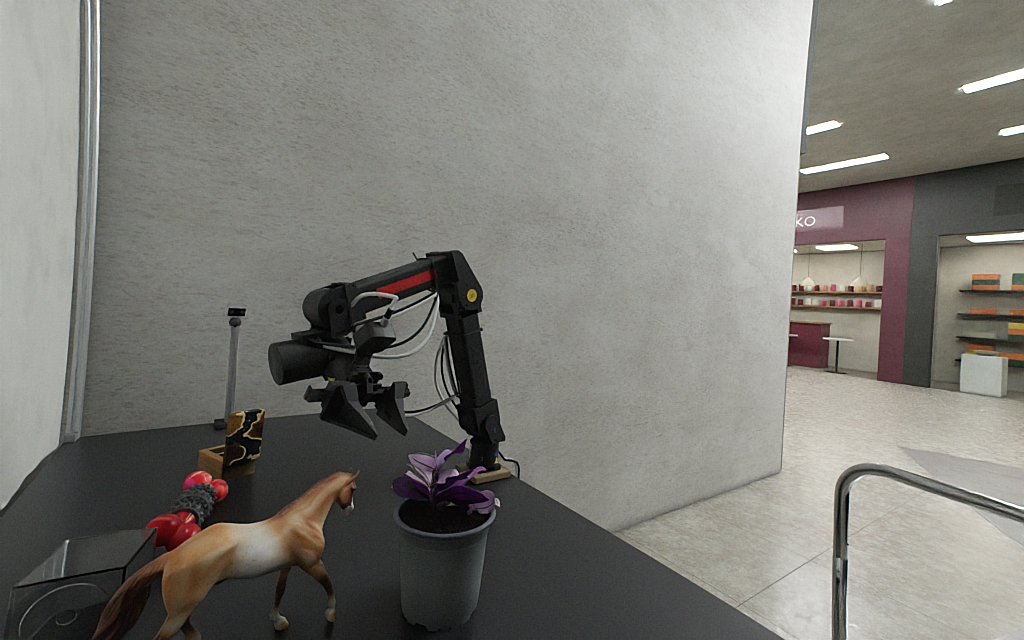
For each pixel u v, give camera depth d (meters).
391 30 1.471
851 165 8.132
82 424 1.083
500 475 0.919
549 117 1.868
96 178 1.040
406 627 0.496
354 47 1.405
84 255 1.026
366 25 1.424
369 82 1.435
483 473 0.912
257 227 1.269
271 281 1.295
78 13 1.006
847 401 6.255
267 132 1.276
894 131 6.654
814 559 2.082
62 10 0.908
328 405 0.601
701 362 2.580
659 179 2.300
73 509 0.724
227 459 0.825
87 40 1.020
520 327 1.820
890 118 6.245
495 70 1.707
